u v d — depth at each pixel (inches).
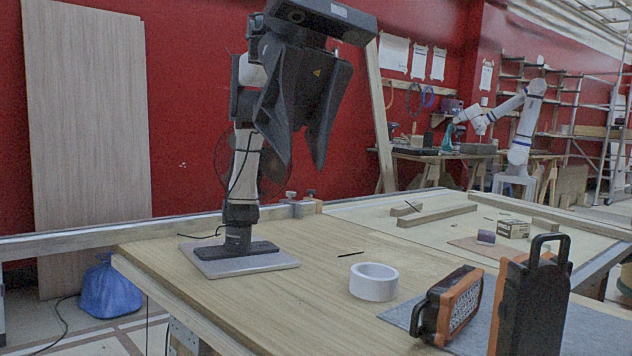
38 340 76.04
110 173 97.72
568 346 30.10
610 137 261.29
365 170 161.56
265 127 20.15
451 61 184.88
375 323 31.42
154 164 109.70
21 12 86.23
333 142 148.51
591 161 322.95
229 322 29.83
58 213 91.30
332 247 47.79
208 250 40.85
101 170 96.46
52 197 90.47
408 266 43.80
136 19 100.08
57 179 90.94
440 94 183.87
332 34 19.62
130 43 99.43
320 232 53.12
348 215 62.79
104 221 97.28
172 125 110.95
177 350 47.79
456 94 191.67
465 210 70.29
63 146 91.43
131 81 99.91
